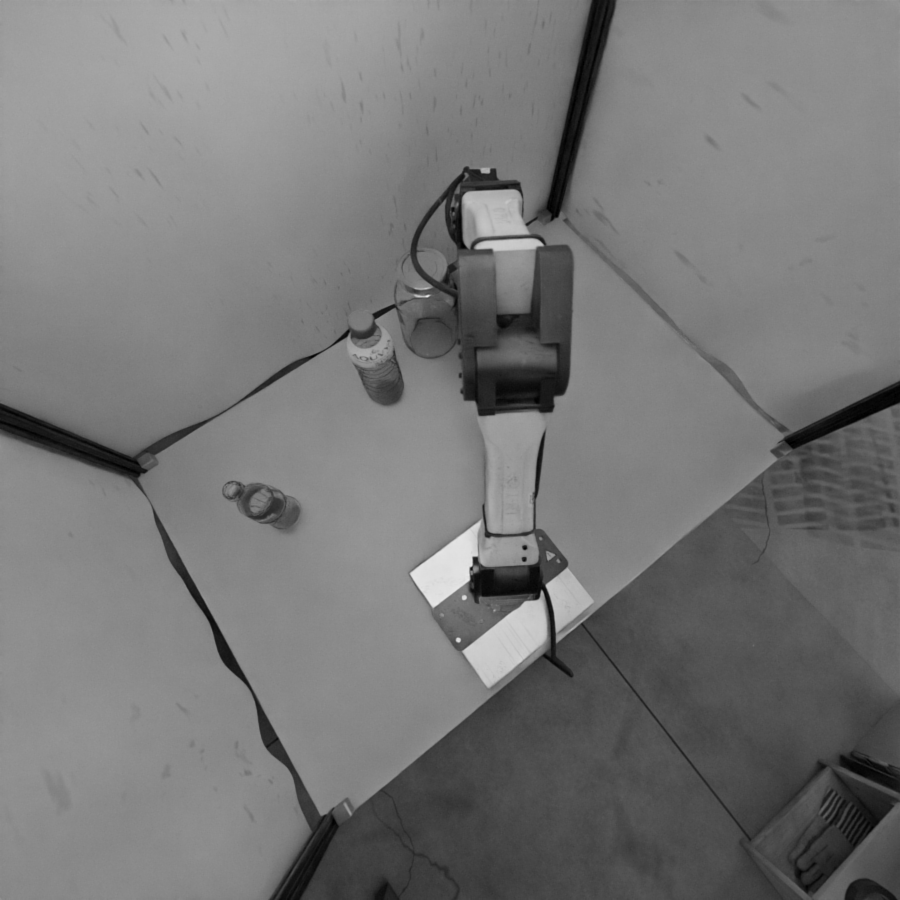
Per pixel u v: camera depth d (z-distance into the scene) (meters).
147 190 0.436
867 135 0.438
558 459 0.722
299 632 0.647
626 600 1.491
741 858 1.279
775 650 1.441
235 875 0.424
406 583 0.666
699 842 1.292
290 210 0.541
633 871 1.273
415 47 0.482
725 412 0.744
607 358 0.775
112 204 0.424
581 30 0.589
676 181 0.639
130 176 0.418
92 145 0.383
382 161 0.561
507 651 0.625
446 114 0.575
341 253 0.651
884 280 0.505
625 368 0.769
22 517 0.469
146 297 0.514
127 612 0.517
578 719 1.388
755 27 0.465
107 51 0.344
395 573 0.671
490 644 0.628
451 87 0.549
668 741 1.368
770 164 0.528
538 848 1.291
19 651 0.370
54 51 0.329
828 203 0.498
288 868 0.497
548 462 0.720
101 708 0.410
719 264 0.656
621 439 0.731
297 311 0.675
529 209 0.836
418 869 1.279
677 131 0.593
